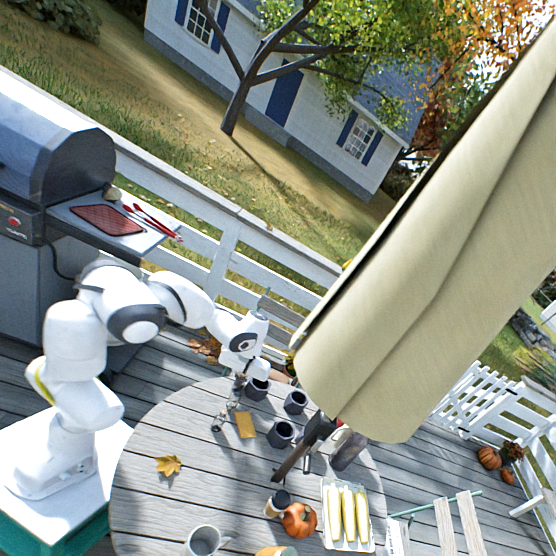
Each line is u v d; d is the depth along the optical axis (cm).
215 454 110.3
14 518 86.4
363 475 141.6
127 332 67.9
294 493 116.8
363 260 74.4
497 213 50.0
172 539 87.1
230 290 237.6
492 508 302.4
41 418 105.4
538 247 51.3
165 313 74.7
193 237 212.2
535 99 44.3
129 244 134.1
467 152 50.5
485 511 293.2
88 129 125.3
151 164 180.7
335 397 67.7
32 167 112.9
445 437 343.2
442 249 53.0
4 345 164.1
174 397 116.4
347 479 135.1
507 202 49.0
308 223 771.5
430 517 249.0
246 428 124.0
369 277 62.1
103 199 145.3
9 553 104.2
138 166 185.5
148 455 98.2
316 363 69.1
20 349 167.1
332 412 69.0
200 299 83.2
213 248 217.4
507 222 49.7
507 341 1077.2
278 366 271.3
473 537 141.9
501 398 333.3
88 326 68.2
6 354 161.7
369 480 141.6
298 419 142.9
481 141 49.1
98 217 133.8
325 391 68.3
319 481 126.5
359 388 67.1
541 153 45.9
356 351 63.3
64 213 125.3
